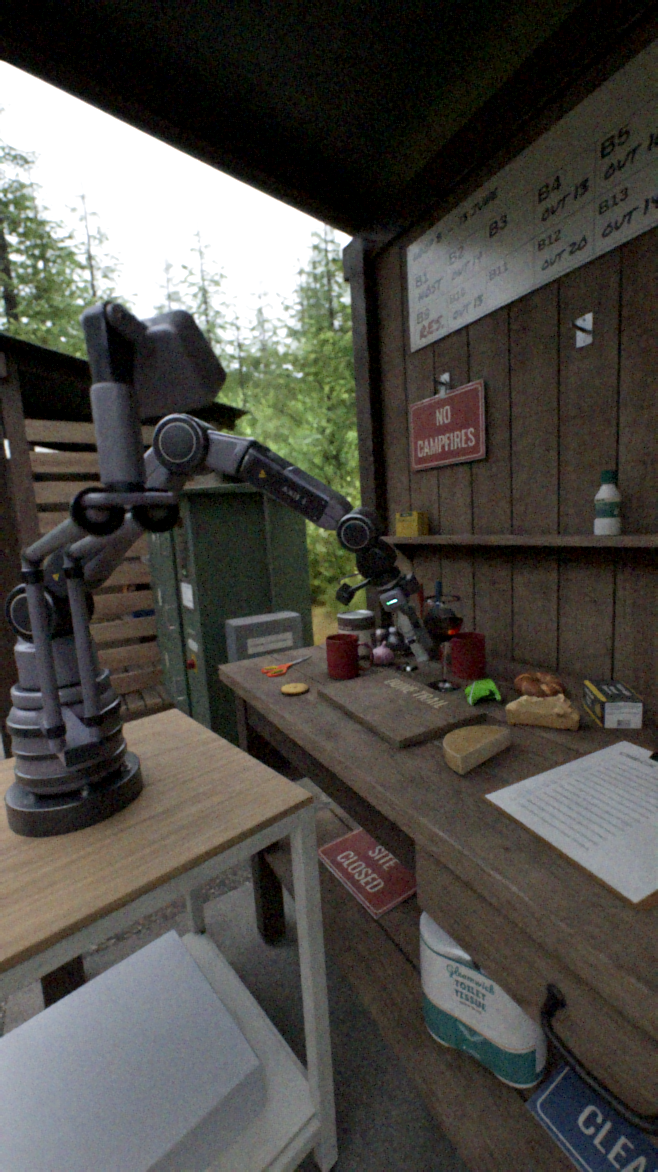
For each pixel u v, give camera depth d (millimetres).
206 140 1256
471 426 1257
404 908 1126
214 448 666
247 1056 878
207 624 1968
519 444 1153
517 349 1124
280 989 1257
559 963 460
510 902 485
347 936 1058
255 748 1319
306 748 883
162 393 396
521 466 1156
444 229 1259
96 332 342
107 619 5180
